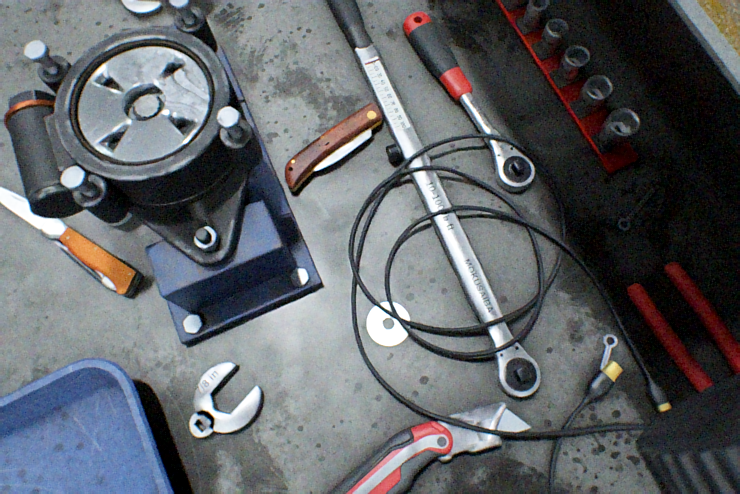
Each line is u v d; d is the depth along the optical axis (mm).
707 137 447
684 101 455
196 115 353
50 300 455
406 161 477
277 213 469
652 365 440
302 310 453
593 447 420
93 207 334
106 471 411
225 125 326
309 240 472
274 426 424
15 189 486
